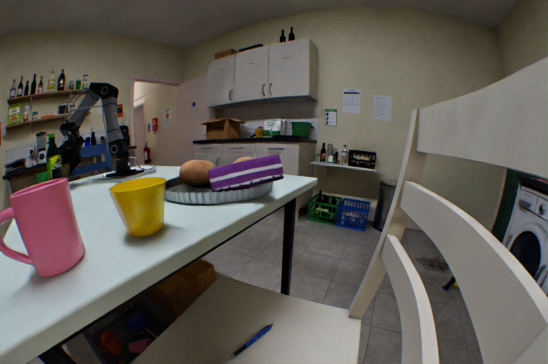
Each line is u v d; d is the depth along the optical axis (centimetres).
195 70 279.7
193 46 265.0
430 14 105.7
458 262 13.1
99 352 52.4
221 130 238.5
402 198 31.8
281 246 170.6
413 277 22.6
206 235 24.7
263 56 192.6
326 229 204.6
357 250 163.6
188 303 83.3
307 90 186.4
